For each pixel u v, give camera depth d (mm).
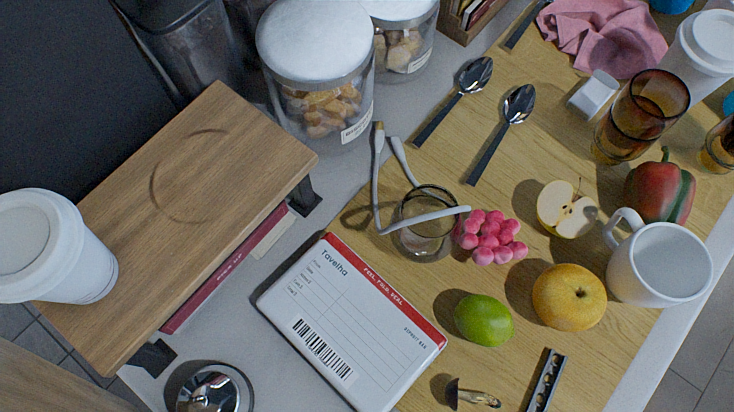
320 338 578
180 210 529
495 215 630
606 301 559
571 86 731
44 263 383
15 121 460
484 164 670
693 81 622
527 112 706
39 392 281
